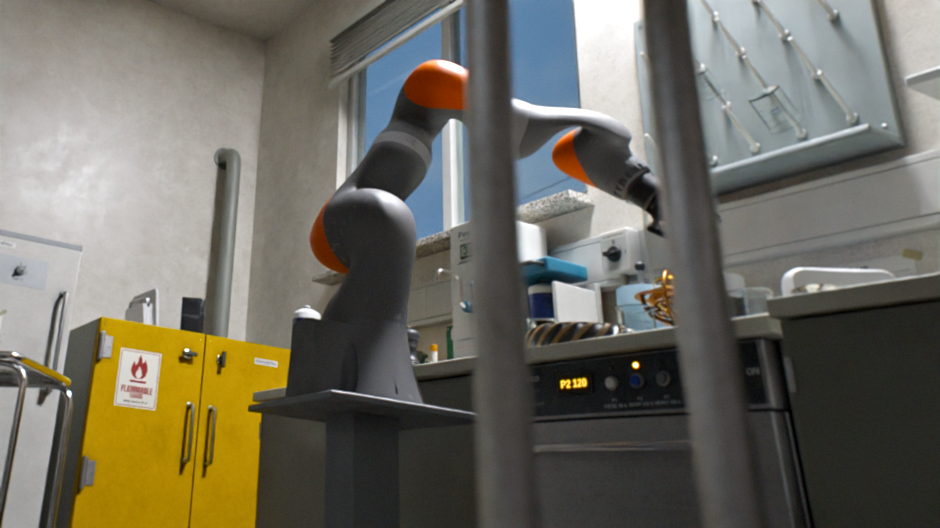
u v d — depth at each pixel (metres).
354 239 1.821
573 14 3.125
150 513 3.371
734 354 0.472
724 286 0.485
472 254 0.471
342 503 1.678
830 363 1.388
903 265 2.043
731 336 0.475
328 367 1.710
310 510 2.576
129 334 3.535
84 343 3.600
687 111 0.521
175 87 4.735
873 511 1.302
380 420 1.727
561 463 1.857
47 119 4.330
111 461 3.358
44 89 4.371
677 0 0.548
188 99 4.751
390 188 1.976
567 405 1.878
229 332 4.452
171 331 3.623
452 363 2.166
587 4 3.018
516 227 0.470
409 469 2.257
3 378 3.024
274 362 3.805
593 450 1.742
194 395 3.589
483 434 0.436
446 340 3.203
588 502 1.785
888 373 1.323
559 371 1.914
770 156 2.216
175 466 3.468
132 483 3.371
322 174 4.215
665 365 1.712
